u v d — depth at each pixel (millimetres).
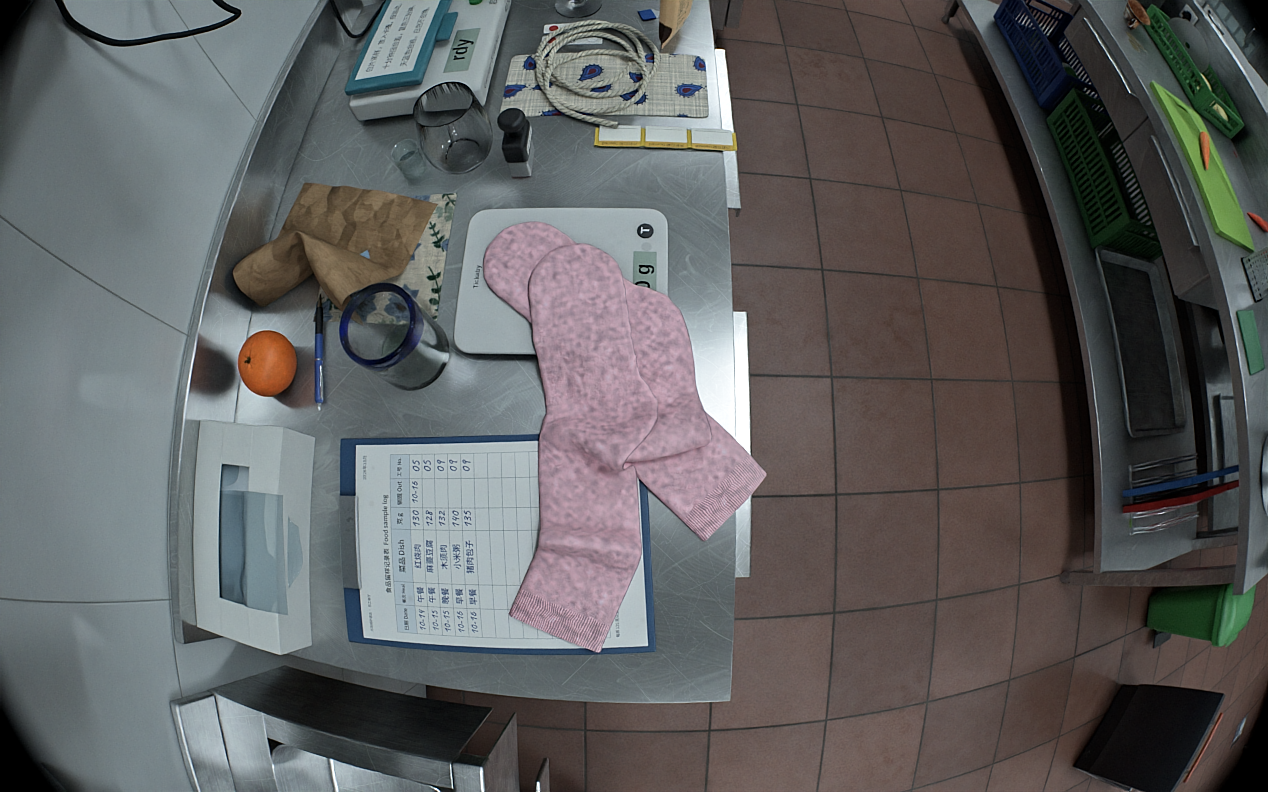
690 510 552
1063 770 1094
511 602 528
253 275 550
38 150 205
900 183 1577
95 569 308
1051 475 1357
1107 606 1245
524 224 606
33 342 246
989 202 1576
